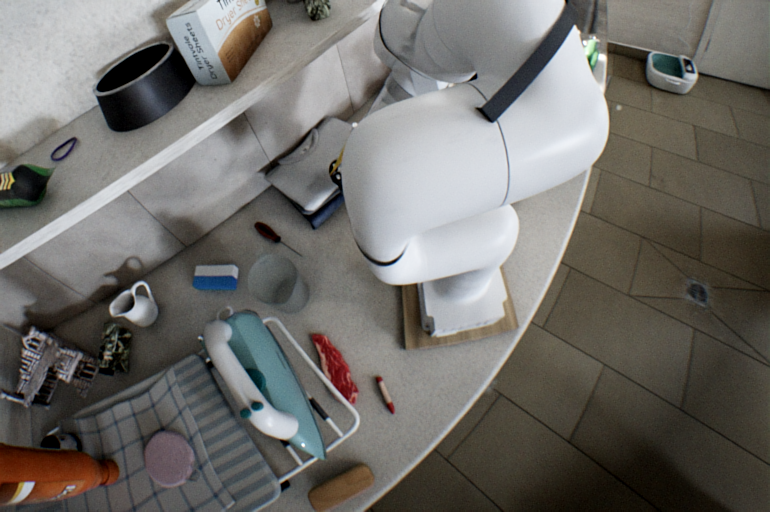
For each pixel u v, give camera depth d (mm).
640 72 1050
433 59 237
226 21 367
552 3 114
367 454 165
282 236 581
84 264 485
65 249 459
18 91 390
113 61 473
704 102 585
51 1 398
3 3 354
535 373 402
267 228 587
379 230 137
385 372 274
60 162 337
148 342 413
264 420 169
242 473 147
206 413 235
